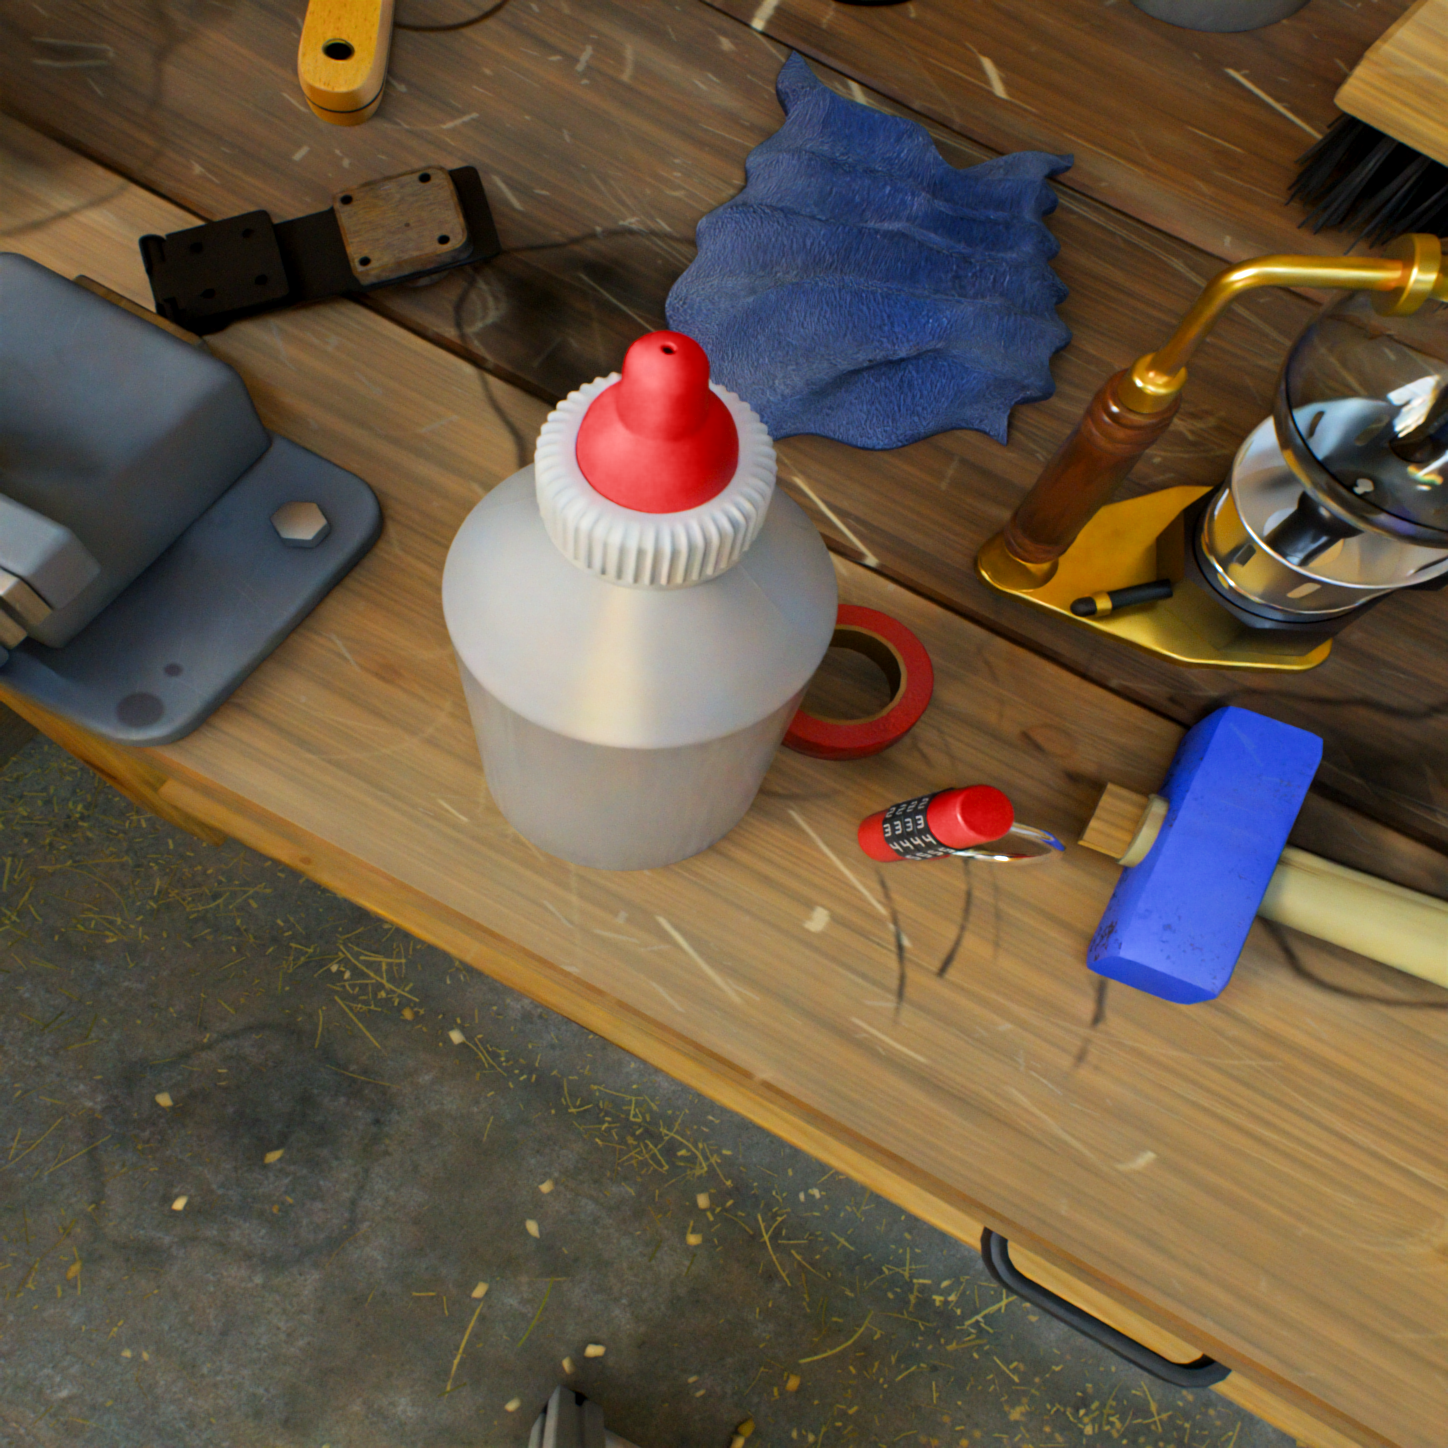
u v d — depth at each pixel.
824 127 0.591
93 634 0.504
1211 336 0.593
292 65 0.599
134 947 1.365
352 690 0.519
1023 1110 0.490
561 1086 1.352
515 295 0.574
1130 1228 0.481
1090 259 0.600
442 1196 1.315
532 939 0.496
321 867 1.178
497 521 0.344
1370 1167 0.493
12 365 0.467
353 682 0.520
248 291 0.547
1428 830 0.533
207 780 0.506
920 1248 1.332
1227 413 0.582
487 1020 1.366
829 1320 1.308
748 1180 1.338
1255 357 0.591
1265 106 0.629
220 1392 1.258
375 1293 1.288
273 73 0.597
